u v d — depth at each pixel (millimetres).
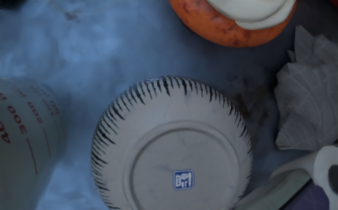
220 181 135
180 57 166
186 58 167
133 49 162
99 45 158
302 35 172
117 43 160
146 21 161
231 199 134
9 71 150
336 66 148
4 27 146
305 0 176
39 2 149
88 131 163
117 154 129
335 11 182
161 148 128
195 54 168
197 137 130
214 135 129
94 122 163
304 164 52
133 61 162
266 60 176
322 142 159
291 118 169
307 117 152
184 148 130
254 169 183
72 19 154
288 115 169
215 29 118
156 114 130
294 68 155
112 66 161
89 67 159
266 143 182
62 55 155
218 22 116
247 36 120
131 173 126
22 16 148
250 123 179
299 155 188
